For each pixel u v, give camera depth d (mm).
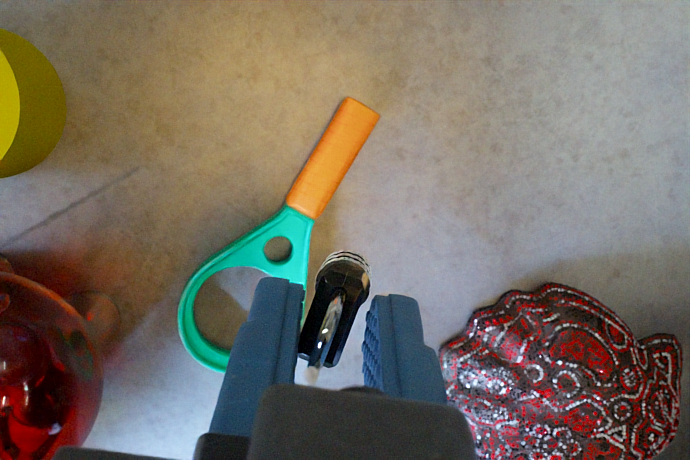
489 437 329
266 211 314
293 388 75
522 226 334
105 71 292
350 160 302
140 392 323
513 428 324
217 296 319
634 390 322
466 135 320
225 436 99
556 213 335
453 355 334
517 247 336
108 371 319
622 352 329
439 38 309
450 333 340
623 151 333
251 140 307
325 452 67
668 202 342
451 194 325
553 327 327
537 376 321
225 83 300
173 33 293
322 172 300
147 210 306
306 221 305
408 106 314
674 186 341
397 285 331
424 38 309
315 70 304
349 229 322
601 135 330
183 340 308
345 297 149
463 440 72
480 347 333
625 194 338
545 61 319
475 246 332
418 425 73
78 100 293
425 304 335
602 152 332
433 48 310
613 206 339
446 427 73
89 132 296
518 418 321
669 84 330
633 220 342
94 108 294
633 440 320
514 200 330
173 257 312
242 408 106
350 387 79
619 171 335
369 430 71
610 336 330
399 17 305
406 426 72
